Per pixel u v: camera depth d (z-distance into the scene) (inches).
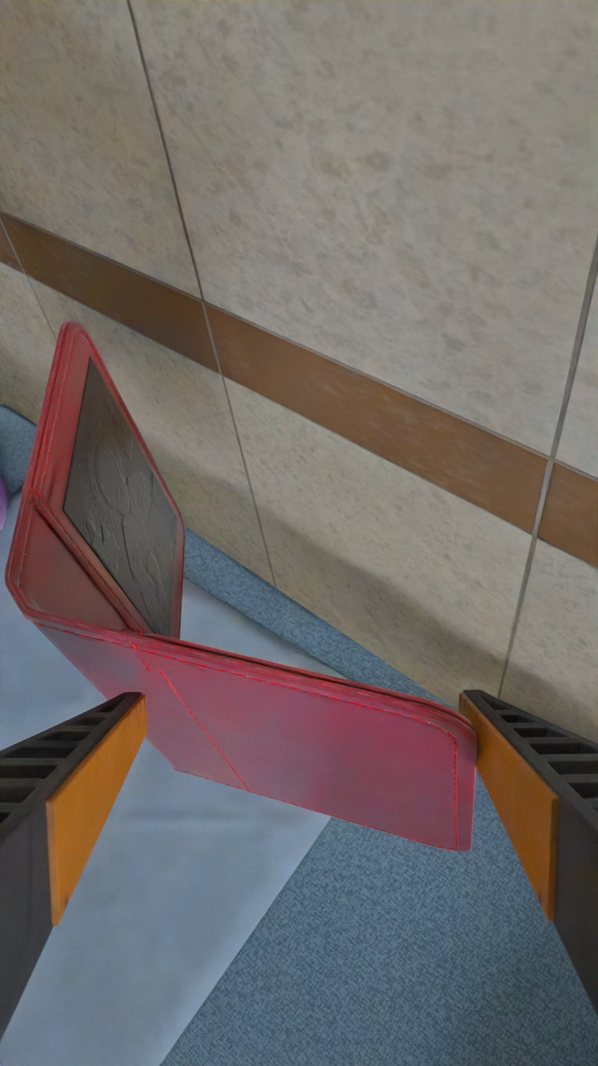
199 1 9.87
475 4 7.50
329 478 16.16
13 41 13.33
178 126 11.84
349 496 16.09
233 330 14.73
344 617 20.87
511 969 11.29
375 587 18.22
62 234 17.06
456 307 10.42
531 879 4.37
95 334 19.57
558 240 8.65
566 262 8.77
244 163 11.39
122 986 11.68
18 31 13.02
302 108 9.91
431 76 8.36
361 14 8.42
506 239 9.12
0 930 3.36
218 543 23.97
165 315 16.21
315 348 13.34
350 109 9.40
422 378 11.91
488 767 5.39
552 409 10.47
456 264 9.91
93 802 4.76
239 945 11.88
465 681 18.29
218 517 22.39
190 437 19.82
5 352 25.90
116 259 16.12
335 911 12.08
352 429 14.20
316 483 16.72
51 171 15.50
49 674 15.55
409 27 8.14
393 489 14.70
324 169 10.37
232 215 12.42
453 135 8.67
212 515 22.63
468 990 11.17
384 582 17.70
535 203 8.54
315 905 12.17
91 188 14.87
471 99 8.22
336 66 9.11
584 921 3.64
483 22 7.57
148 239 14.70
